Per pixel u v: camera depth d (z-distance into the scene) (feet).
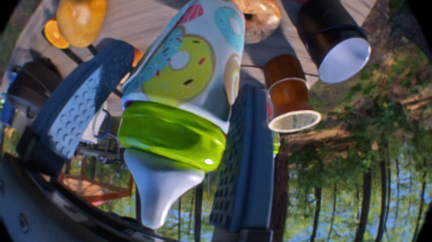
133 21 0.527
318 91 5.103
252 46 0.731
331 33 0.294
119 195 11.116
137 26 0.565
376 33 1.432
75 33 0.297
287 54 0.746
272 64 0.790
